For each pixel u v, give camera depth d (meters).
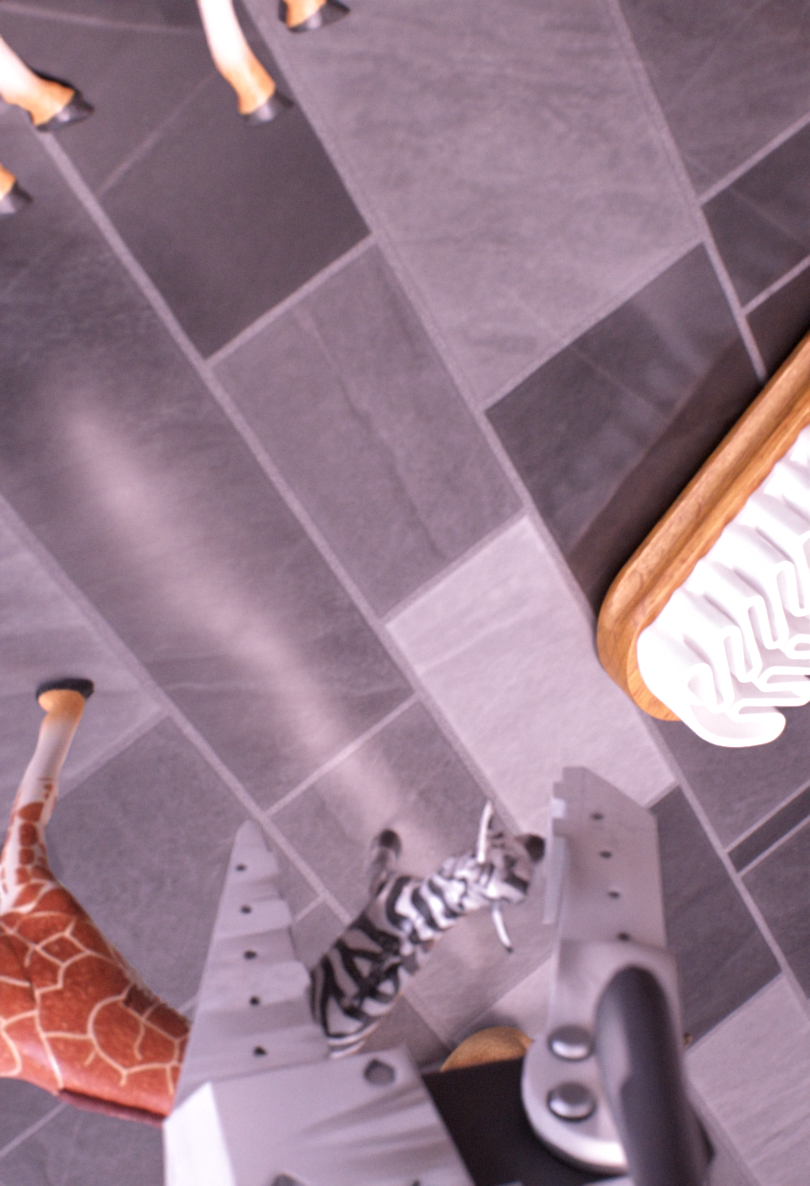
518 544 0.455
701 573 0.460
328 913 0.486
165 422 0.393
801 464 0.455
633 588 0.469
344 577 0.435
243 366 0.395
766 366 0.465
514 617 0.466
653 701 0.479
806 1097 0.638
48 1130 0.477
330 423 0.412
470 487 0.440
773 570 0.446
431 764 0.478
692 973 0.573
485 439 0.435
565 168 0.409
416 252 0.401
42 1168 0.483
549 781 0.501
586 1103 0.255
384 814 0.478
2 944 0.352
